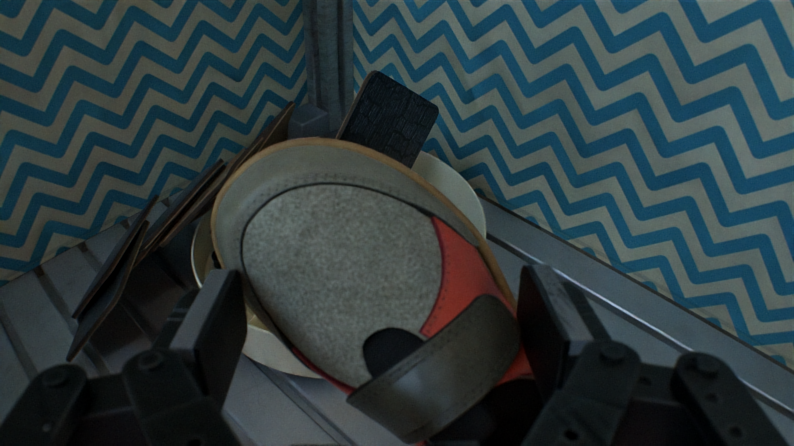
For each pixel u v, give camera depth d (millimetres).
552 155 489
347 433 365
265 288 142
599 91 426
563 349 112
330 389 390
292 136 630
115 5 418
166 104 504
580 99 442
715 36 341
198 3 477
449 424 123
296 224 137
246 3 517
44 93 407
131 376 98
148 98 486
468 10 476
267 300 144
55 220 466
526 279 141
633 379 97
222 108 557
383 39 566
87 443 96
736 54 336
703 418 89
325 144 148
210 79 529
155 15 451
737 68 340
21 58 378
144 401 92
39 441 81
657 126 404
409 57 553
